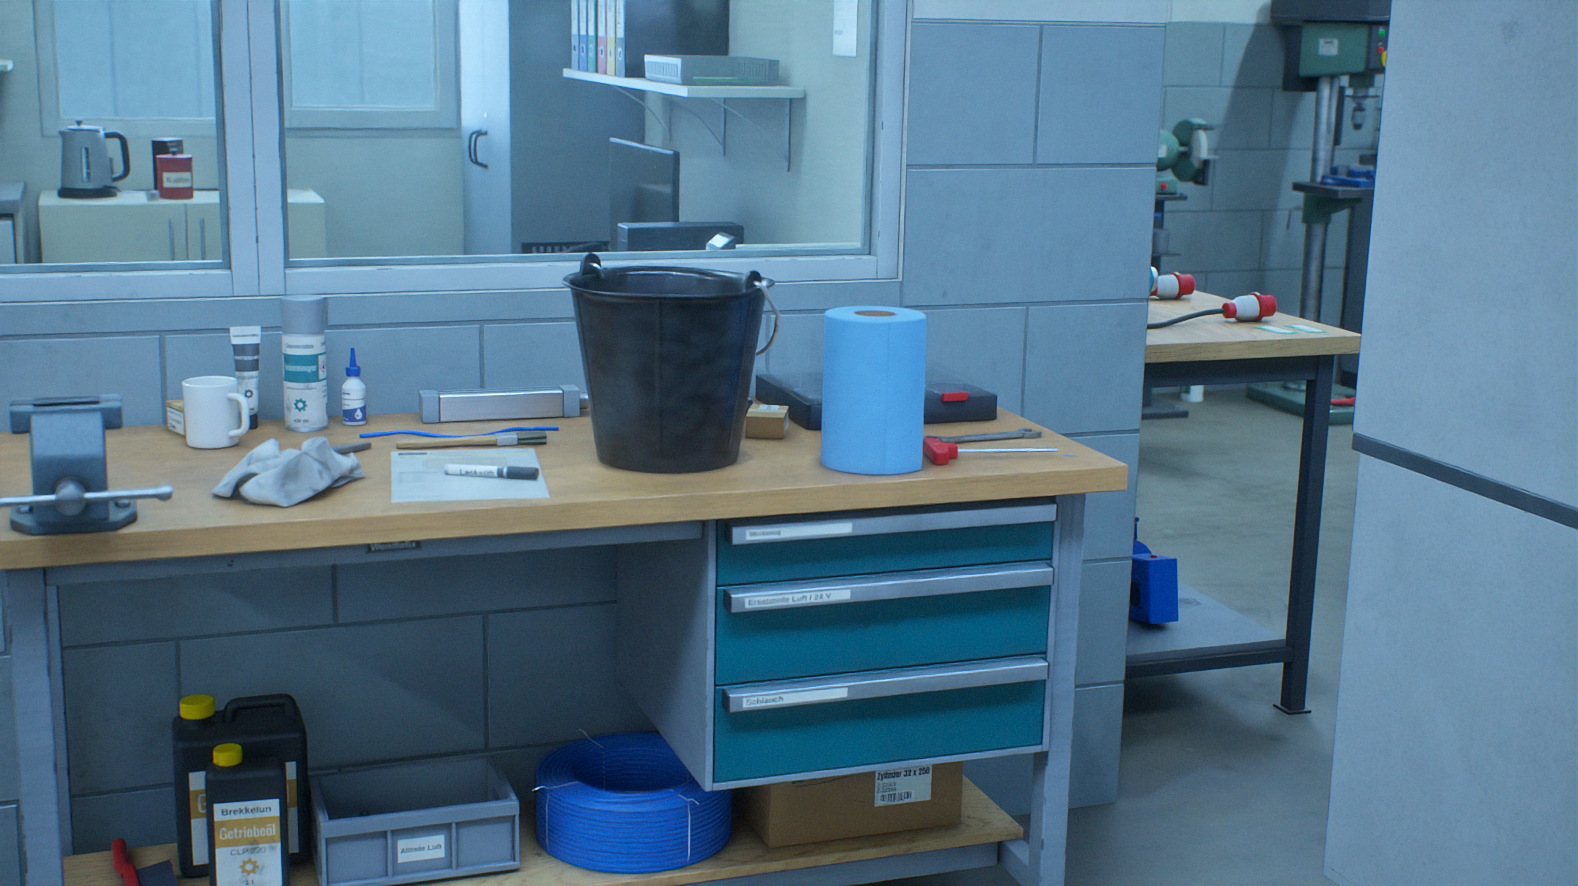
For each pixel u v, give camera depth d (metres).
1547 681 2.725
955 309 3.424
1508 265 2.755
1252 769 3.949
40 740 2.464
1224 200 7.822
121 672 3.066
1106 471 2.841
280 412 3.061
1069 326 3.507
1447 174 2.868
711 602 2.722
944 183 3.363
